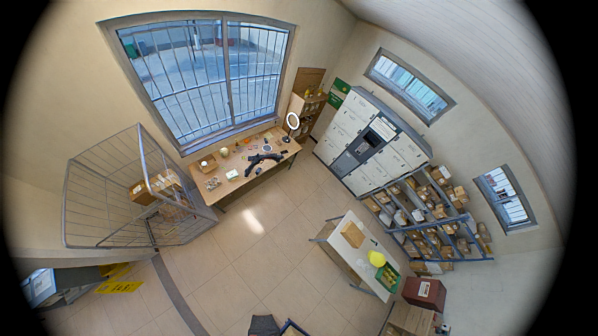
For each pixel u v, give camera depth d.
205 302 1.286
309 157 3.211
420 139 1.455
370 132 1.869
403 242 2.400
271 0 0.691
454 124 1.118
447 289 1.309
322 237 2.030
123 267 1.090
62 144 0.342
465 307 0.828
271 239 2.026
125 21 0.308
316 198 2.646
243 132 1.907
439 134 1.335
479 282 0.897
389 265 1.350
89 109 0.413
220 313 1.259
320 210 2.521
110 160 0.719
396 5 0.507
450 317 0.906
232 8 0.612
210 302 1.306
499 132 0.682
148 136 0.905
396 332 1.258
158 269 1.305
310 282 1.775
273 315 1.403
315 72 1.813
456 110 1.029
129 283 0.928
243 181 1.629
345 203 2.751
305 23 1.038
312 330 1.352
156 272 1.273
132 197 0.904
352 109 1.903
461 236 1.438
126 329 0.676
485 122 0.789
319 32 1.231
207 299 1.317
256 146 1.984
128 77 0.536
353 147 2.265
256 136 2.003
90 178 0.621
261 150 1.966
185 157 1.435
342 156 2.571
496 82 0.352
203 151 1.600
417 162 1.484
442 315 1.034
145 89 0.702
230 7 0.598
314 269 1.903
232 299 1.409
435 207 1.564
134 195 0.920
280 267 1.819
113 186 0.858
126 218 1.163
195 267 1.503
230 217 2.046
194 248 1.639
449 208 1.543
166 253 1.463
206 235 1.793
